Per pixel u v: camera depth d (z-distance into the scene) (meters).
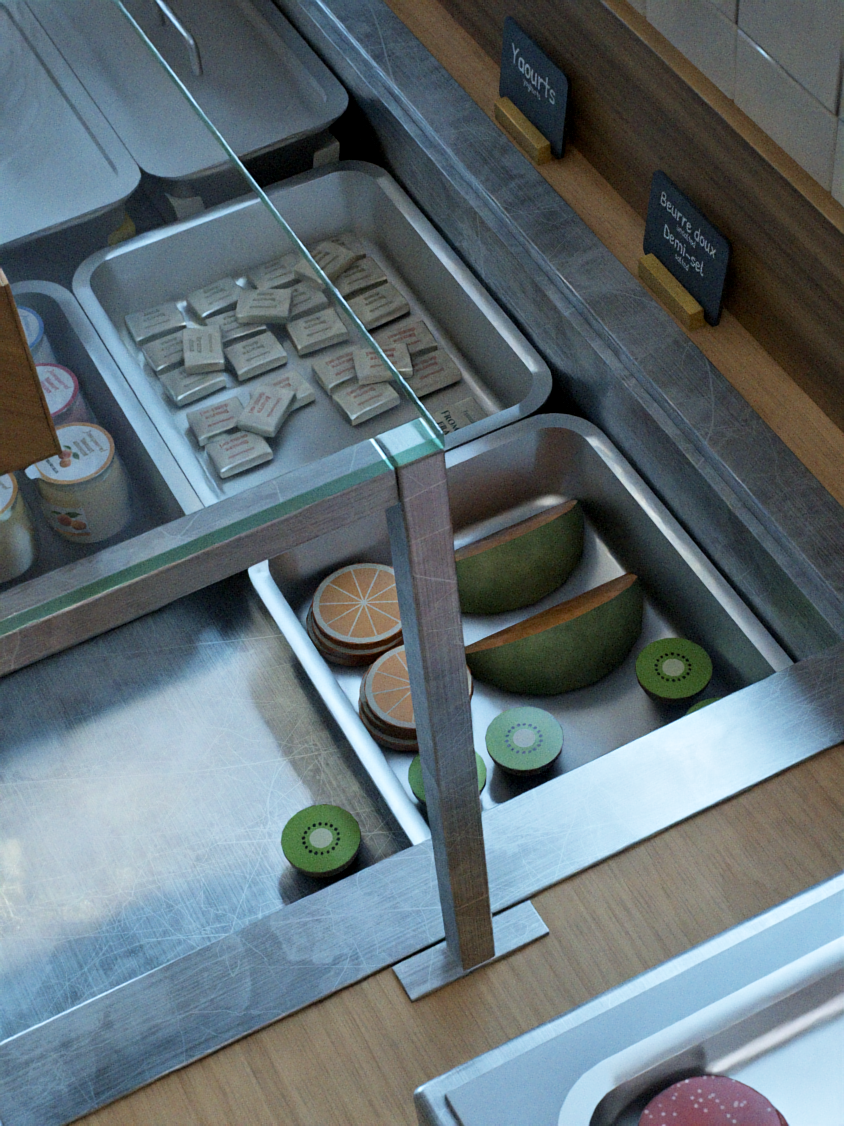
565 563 1.388
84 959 1.238
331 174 1.601
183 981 1.040
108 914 1.257
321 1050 1.014
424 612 0.803
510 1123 0.903
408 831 1.204
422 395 1.520
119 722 1.351
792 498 1.220
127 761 1.330
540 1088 0.912
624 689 1.337
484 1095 0.912
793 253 1.217
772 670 1.263
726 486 1.247
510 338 1.466
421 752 0.901
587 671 1.329
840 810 1.082
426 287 1.566
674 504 1.342
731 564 1.295
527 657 1.318
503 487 1.425
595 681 1.339
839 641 1.194
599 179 1.428
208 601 1.412
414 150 1.526
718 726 1.117
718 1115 0.883
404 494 0.747
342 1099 0.996
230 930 1.243
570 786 1.099
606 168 1.415
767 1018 0.912
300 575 1.385
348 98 1.600
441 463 0.744
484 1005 1.023
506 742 1.286
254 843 1.282
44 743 1.344
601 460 1.387
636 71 1.309
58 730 1.350
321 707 1.347
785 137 1.196
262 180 1.615
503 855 1.074
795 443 1.253
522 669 1.324
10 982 1.231
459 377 1.525
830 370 1.236
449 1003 1.026
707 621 1.321
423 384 1.514
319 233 1.629
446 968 1.034
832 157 1.158
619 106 1.354
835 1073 0.906
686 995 0.937
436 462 0.743
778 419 1.268
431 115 1.481
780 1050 0.915
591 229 1.394
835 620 1.175
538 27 1.422
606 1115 0.890
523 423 1.411
